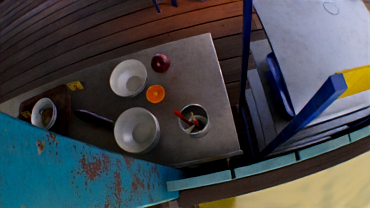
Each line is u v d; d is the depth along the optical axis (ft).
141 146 2.718
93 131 3.115
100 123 2.990
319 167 1.747
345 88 0.865
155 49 3.294
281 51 1.943
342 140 1.284
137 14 7.227
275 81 2.663
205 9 6.751
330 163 1.731
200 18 6.680
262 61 2.853
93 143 3.062
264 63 2.839
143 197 1.144
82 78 3.424
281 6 2.081
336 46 1.841
